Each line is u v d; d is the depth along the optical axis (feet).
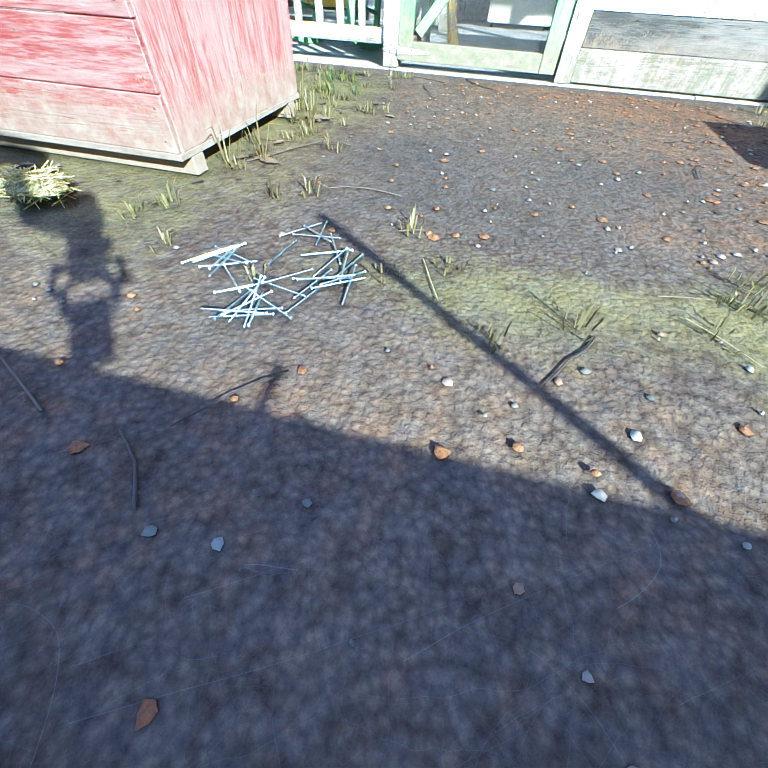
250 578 1.275
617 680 1.128
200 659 1.124
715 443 1.717
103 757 0.983
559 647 1.177
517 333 2.185
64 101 3.169
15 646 1.130
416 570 1.311
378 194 3.411
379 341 2.095
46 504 1.418
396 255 2.714
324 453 1.624
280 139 4.331
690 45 6.152
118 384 1.844
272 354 1.998
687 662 1.164
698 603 1.276
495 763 1.000
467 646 1.170
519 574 1.315
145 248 2.655
